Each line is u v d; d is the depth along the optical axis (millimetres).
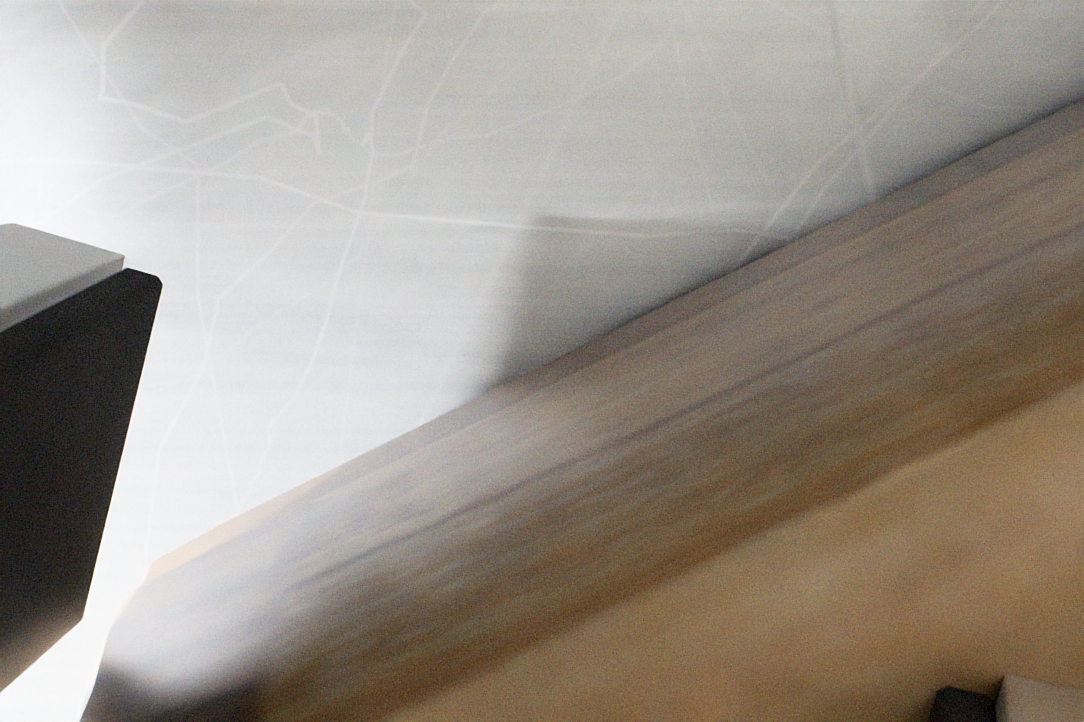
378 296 141
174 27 138
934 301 111
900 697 92
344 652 102
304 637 106
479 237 141
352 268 140
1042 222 115
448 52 139
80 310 110
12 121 138
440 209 140
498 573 102
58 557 115
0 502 104
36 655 116
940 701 90
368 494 126
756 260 137
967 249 117
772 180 141
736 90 140
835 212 141
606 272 141
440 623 99
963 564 91
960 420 93
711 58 140
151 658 115
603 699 91
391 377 141
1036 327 100
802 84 140
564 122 140
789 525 91
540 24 139
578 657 91
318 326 141
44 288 109
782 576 91
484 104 139
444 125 139
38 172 139
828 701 91
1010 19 140
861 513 91
